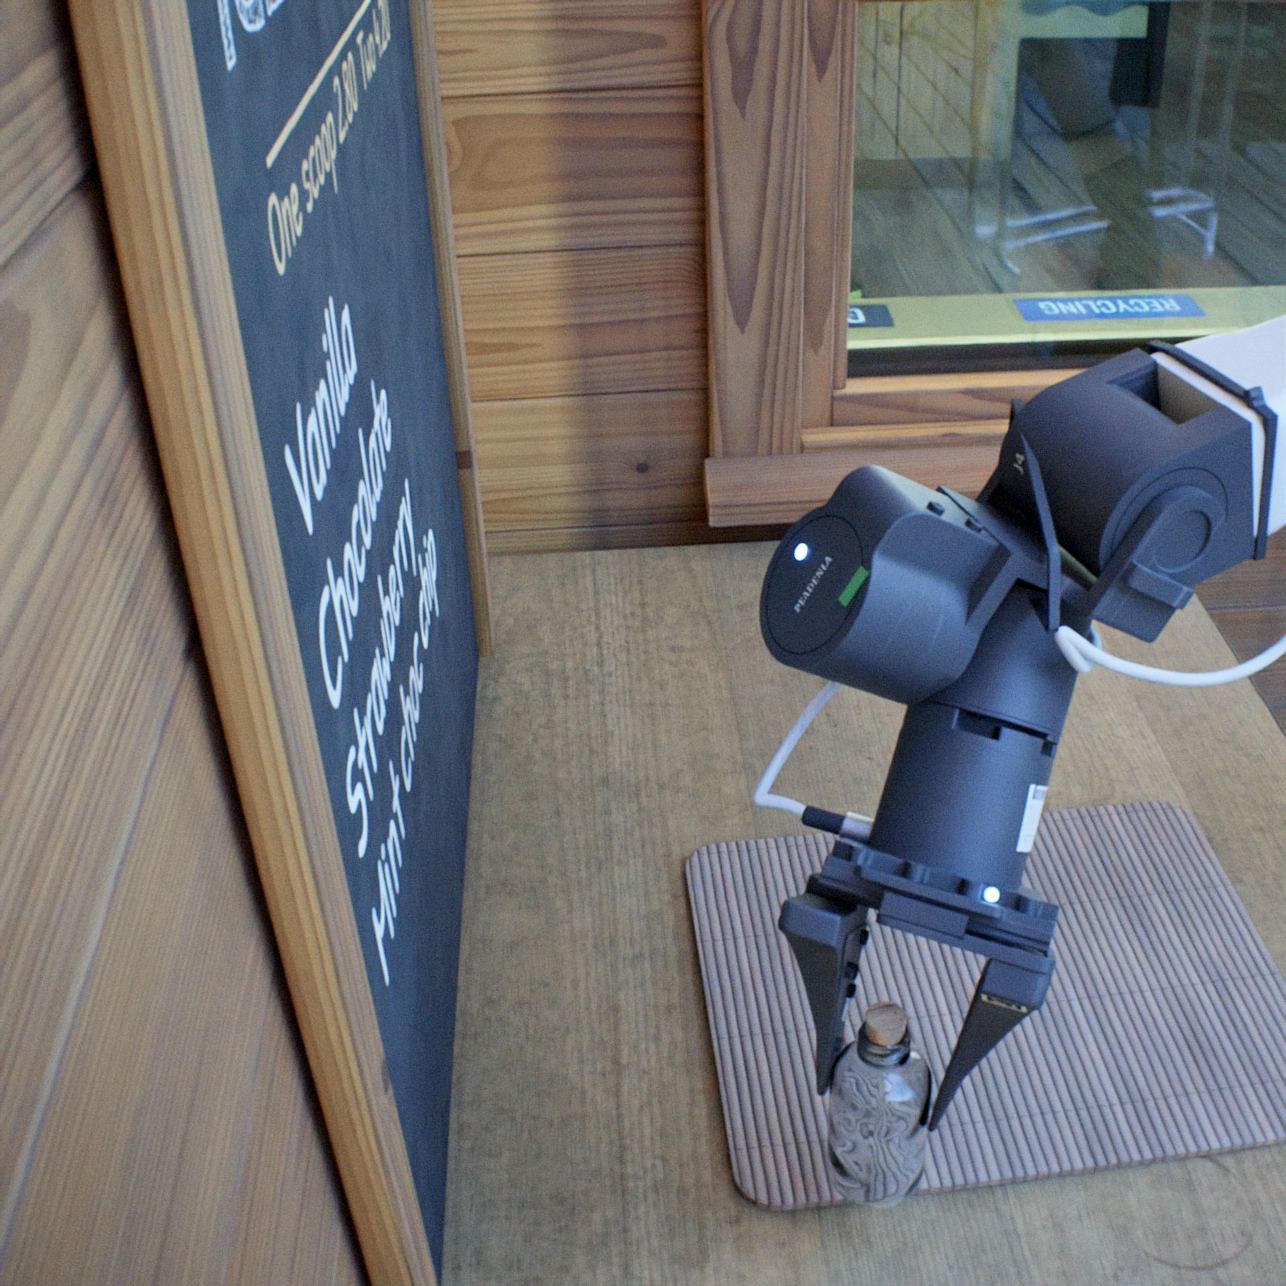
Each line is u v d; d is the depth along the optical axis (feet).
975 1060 1.758
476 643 3.198
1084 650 1.646
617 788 2.865
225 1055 1.144
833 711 3.046
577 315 3.454
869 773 2.880
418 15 2.504
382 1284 1.583
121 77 0.883
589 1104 2.245
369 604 1.802
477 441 3.614
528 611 3.384
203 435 1.020
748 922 2.538
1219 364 1.710
